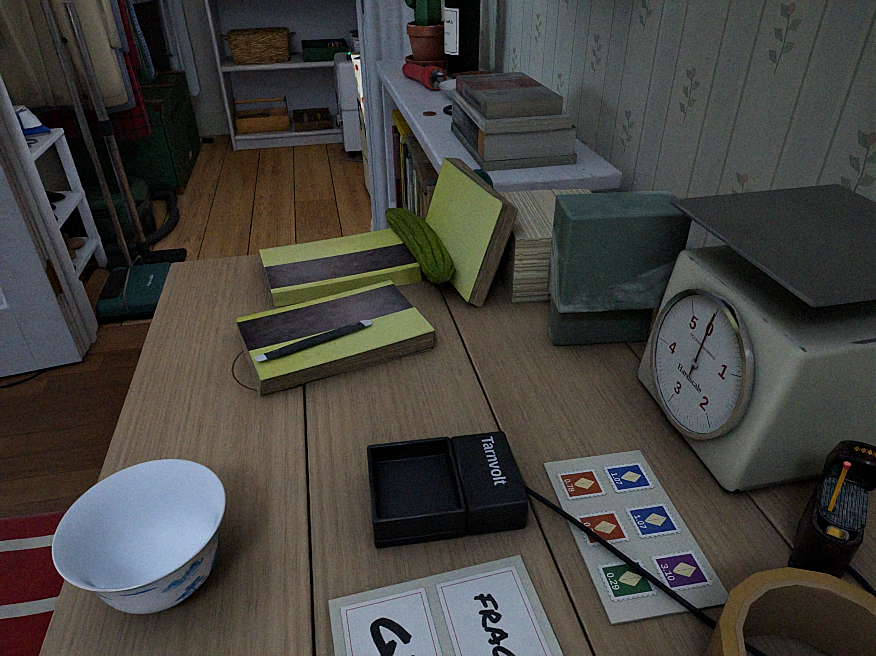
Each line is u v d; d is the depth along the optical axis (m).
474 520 0.389
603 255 0.499
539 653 0.332
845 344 0.362
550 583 0.370
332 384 0.532
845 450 0.344
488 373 0.542
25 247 1.616
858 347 0.363
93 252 2.385
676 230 0.491
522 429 0.482
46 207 1.701
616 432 0.478
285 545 0.395
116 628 0.350
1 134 1.526
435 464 0.436
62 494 1.415
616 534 0.395
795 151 0.574
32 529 1.328
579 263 0.501
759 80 0.608
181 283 0.684
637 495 0.423
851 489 0.366
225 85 3.372
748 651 0.334
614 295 0.521
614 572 0.372
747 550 0.388
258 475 0.445
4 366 1.758
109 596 0.319
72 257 2.133
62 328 1.761
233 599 0.364
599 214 0.482
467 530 0.396
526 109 0.835
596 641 0.340
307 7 3.514
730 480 0.416
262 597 0.365
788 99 0.575
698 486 0.432
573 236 0.487
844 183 0.525
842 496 0.361
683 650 0.335
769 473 0.412
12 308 1.684
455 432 0.480
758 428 0.390
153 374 0.547
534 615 0.350
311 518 0.413
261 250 0.710
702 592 0.361
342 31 3.618
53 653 0.338
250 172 3.225
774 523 0.405
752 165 0.633
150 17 3.330
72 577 0.313
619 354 0.563
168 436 0.480
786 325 0.376
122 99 2.240
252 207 2.830
